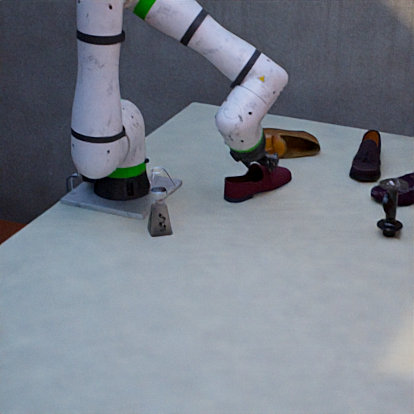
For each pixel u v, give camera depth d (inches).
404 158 112.28
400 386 70.94
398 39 121.48
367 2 120.18
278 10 123.79
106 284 81.70
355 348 75.18
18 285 80.60
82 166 86.53
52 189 147.65
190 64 130.91
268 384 70.13
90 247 87.54
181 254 87.43
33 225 90.80
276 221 94.90
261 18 124.94
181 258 86.74
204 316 78.06
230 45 87.65
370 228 94.79
